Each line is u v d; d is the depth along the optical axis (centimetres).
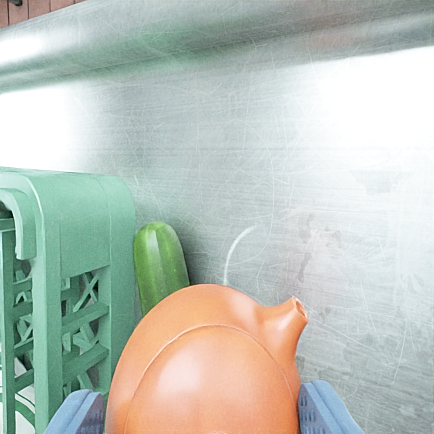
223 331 10.9
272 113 22.1
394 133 18.6
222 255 24.8
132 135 28.5
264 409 10.2
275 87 21.9
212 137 24.5
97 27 24.3
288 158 21.8
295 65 21.1
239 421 9.9
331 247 20.7
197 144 25.2
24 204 21.0
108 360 27.4
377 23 18.1
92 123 30.9
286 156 21.8
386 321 19.4
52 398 22.4
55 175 24.4
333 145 20.3
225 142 24.0
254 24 19.5
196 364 10.2
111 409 11.4
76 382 31.7
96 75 29.6
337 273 20.7
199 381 10.0
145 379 10.3
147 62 26.3
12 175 22.3
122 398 11.0
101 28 24.2
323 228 20.9
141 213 28.5
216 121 24.3
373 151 19.2
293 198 21.8
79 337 30.6
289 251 22.1
